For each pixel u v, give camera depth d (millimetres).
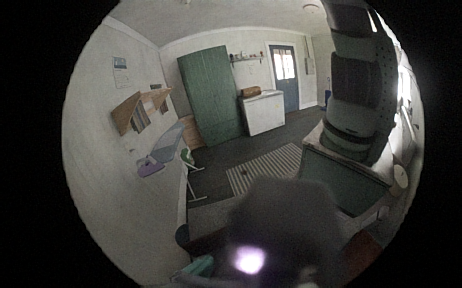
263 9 1028
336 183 184
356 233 112
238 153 2082
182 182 1506
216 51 1602
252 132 2400
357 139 139
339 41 85
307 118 2706
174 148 902
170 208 920
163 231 596
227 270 151
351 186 148
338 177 176
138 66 857
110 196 269
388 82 78
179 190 1323
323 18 927
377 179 87
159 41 1187
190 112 2383
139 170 607
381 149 117
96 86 230
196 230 281
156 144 1081
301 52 2437
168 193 1035
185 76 1643
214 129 2271
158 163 678
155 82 1406
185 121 2133
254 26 1786
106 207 187
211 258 82
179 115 2322
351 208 148
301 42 2276
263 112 2268
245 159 1907
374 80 76
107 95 390
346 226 162
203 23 1234
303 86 2977
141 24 452
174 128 1408
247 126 2390
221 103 2082
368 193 106
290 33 2081
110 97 433
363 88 103
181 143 2110
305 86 2998
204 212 348
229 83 1954
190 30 1332
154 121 1247
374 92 86
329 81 2492
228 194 1362
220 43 1876
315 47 2341
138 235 310
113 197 293
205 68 1696
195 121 2205
